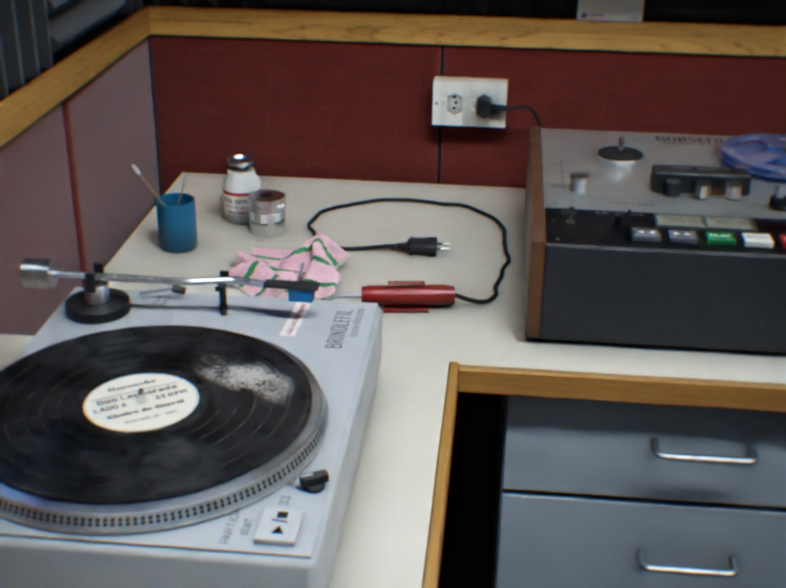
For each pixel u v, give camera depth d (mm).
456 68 1931
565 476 1494
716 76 1894
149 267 1669
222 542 877
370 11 1930
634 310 1433
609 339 1453
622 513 1509
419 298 1539
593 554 1541
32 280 1210
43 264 1210
